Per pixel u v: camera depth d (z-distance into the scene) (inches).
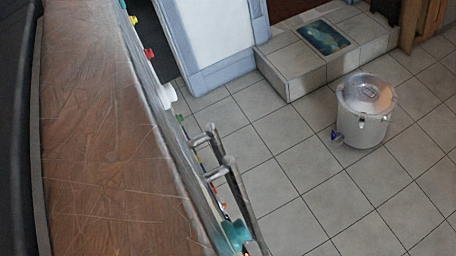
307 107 93.90
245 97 100.53
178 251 4.19
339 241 68.82
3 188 5.30
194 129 96.45
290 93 93.16
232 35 95.31
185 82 102.50
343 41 95.49
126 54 7.18
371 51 97.47
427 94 88.46
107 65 7.05
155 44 126.81
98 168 5.30
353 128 76.73
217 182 84.27
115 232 4.50
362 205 72.90
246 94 101.21
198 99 103.61
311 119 91.06
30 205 5.50
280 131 90.51
